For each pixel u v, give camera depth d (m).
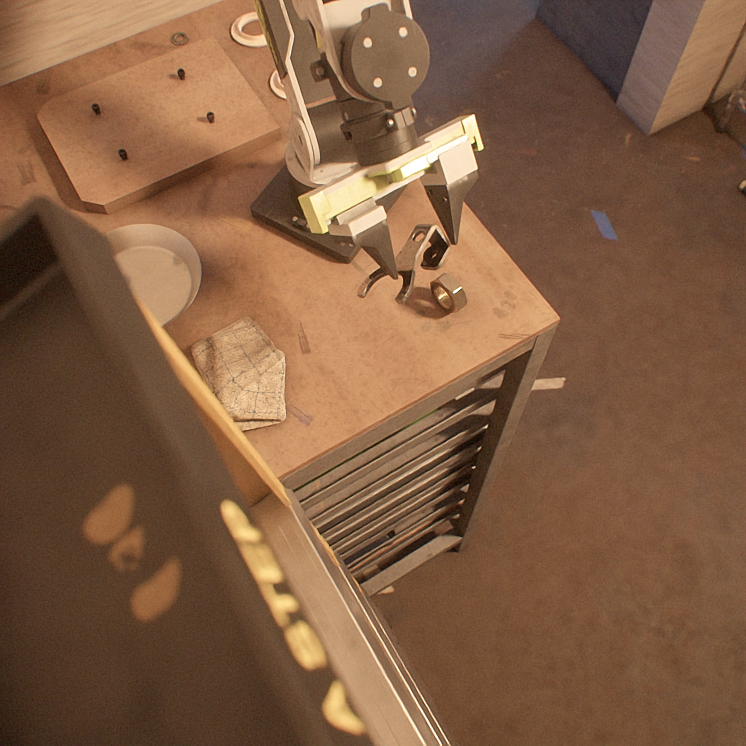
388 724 0.500
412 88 0.578
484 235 0.923
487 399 1.062
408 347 0.852
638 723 1.573
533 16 2.572
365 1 0.586
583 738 1.561
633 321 2.019
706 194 2.215
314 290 0.887
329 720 0.189
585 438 1.866
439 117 2.361
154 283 0.878
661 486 1.808
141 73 1.027
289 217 0.917
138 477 0.247
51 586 0.246
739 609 1.677
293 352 0.849
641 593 1.694
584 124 2.344
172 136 0.974
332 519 1.145
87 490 0.252
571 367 1.956
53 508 0.254
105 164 0.953
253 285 0.891
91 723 0.229
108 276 0.258
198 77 1.023
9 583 0.252
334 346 0.853
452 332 0.860
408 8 0.590
